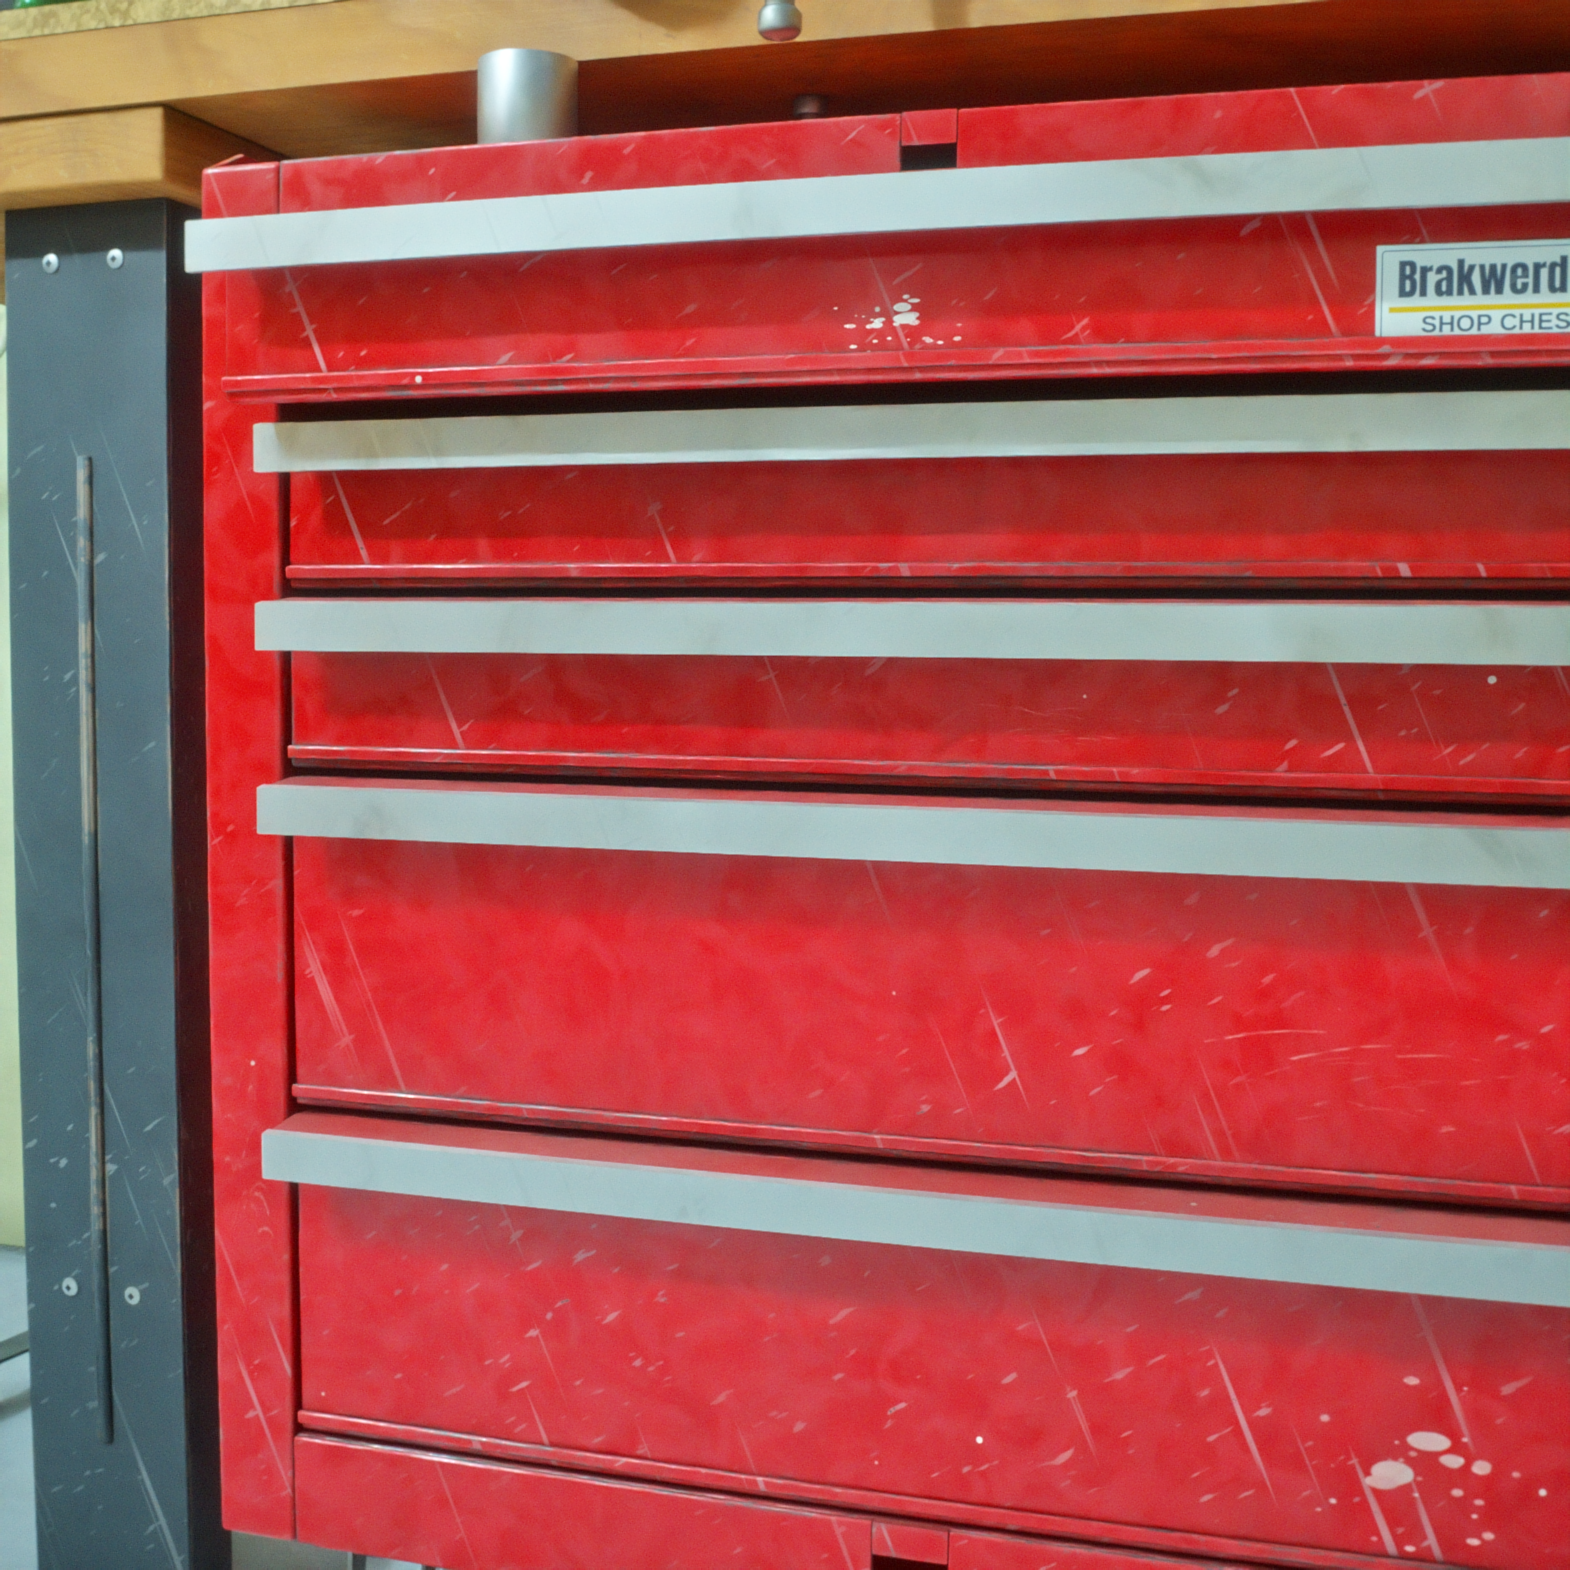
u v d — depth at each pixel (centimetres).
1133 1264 75.0
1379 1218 73.9
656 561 81.6
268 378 80.4
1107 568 75.8
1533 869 69.7
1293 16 80.6
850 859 80.0
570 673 83.1
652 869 82.6
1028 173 68.4
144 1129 103.1
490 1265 86.1
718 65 88.9
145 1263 103.7
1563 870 69.4
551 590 106.0
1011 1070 78.6
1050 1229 75.8
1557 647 68.9
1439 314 67.1
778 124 78.4
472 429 80.7
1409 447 70.0
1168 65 88.0
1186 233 69.5
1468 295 66.8
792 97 94.1
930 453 75.1
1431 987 73.6
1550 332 65.9
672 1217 80.5
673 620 78.7
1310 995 75.0
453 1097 86.1
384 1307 87.9
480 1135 85.3
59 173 97.0
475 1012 85.5
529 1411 86.1
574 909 83.8
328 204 84.5
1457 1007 73.4
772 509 80.0
